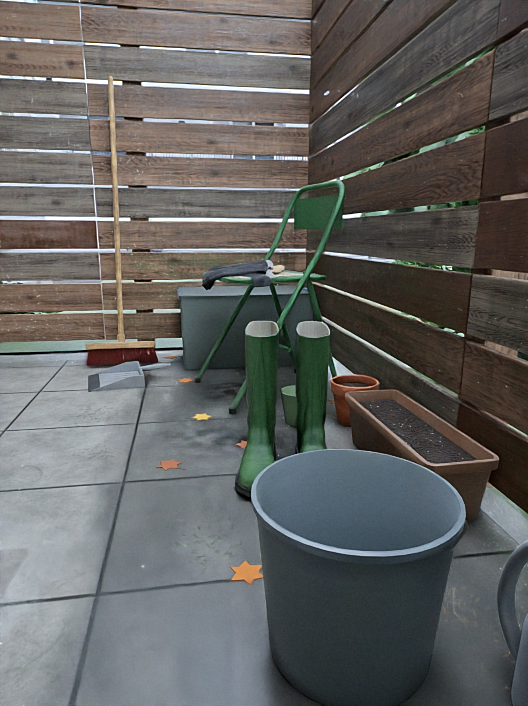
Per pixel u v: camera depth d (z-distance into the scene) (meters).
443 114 1.237
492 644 0.758
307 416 1.265
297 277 1.754
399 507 0.811
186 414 1.719
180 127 2.408
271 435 1.310
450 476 1.030
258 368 1.252
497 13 1.020
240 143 2.467
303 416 1.288
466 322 1.169
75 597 0.857
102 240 2.472
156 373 2.225
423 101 1.334
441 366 1.288
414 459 1.059
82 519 1.086
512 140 0.986
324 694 0.652
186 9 2.297
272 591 0.674
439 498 0.740
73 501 1.159
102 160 2.388
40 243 2.431
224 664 0.721
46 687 0.686
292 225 2.600
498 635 0.775
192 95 2.384
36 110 2.297
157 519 1.086
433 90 1.281
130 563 0.941
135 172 2.423
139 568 0.927
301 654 0.653
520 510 1.126
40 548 0.987
